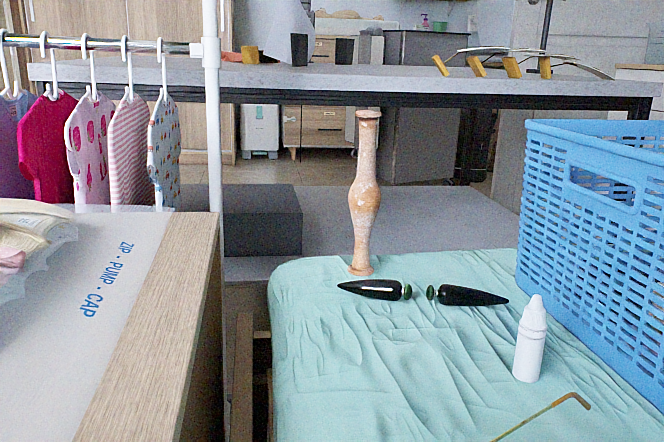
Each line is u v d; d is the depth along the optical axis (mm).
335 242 1606
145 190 952
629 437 410
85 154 788
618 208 471
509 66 1300
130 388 361
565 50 2407
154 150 755
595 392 462
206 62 845
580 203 528
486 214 1950
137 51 833
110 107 941
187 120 3551
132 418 333
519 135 2490
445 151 3087
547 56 1336
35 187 773
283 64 1738
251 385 657
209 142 885
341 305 600
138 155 884
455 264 727
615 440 406
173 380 371
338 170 3671
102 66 1095
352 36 2971
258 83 1149
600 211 498
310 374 475
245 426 587
